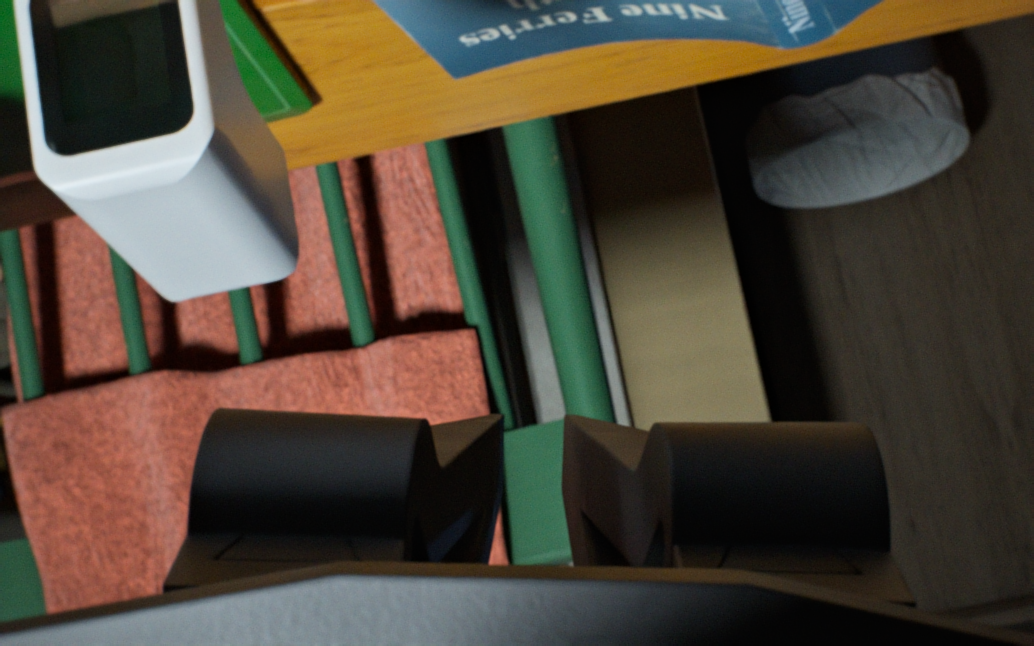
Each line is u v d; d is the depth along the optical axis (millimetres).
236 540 175
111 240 482
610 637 137
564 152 2178
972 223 2490
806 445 180
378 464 178
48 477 1150
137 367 1162
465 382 1120
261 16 727
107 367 1200
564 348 1111
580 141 2201
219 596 137
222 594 137
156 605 137
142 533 1146
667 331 2130
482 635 137
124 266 1170
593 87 841
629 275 2152
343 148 855
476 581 136
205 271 509
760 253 2511
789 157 2447
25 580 1147
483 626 137
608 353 2110
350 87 798
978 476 2404
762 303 2493
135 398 1153
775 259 2507
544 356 2117
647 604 137
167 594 139
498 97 833
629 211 2172
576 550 239
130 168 447
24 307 1177
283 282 1214
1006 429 2415
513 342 2192
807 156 2458
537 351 2120
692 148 2182
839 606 137
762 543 177
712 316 2128
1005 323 2451
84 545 1142
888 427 2432
